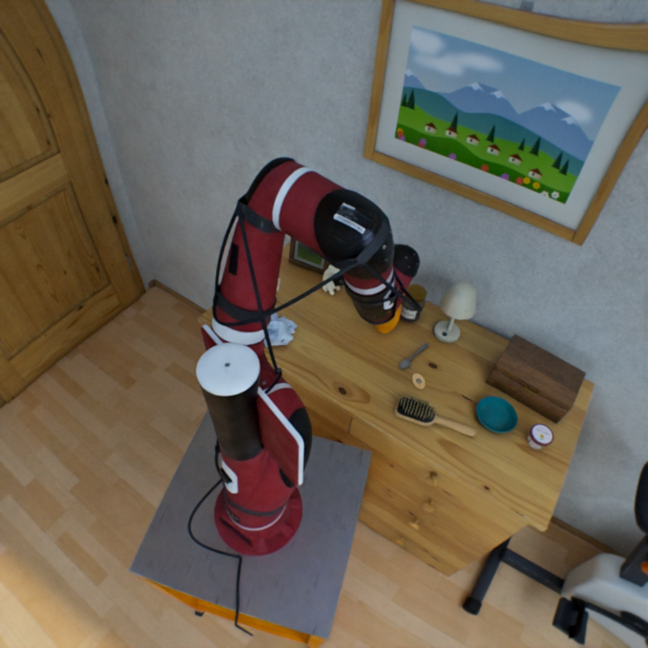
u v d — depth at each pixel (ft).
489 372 4.147
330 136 4.134
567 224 3.336
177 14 4.132
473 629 5.131
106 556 5.425
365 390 3.936
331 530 3.350
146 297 8.379
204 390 1.842
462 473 3.491
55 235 6.162
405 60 3.227
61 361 7.325
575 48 2.545
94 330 7.705
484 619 5.211
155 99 5.167
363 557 5.678
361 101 3.720
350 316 4.500
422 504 4.154
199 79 4.570
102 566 5.337
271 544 3.228
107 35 4.884
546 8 2.540
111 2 4.524
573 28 2.471
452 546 4.613
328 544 3.283
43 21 4.783
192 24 4.118
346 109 3.852
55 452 6.282
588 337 3.911
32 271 6.089
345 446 3.799
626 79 2.505
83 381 7.108
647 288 3.285
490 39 2.785
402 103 3.478
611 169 2.846
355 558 5.665
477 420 3.808
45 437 6.417
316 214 1.986
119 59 5.041
